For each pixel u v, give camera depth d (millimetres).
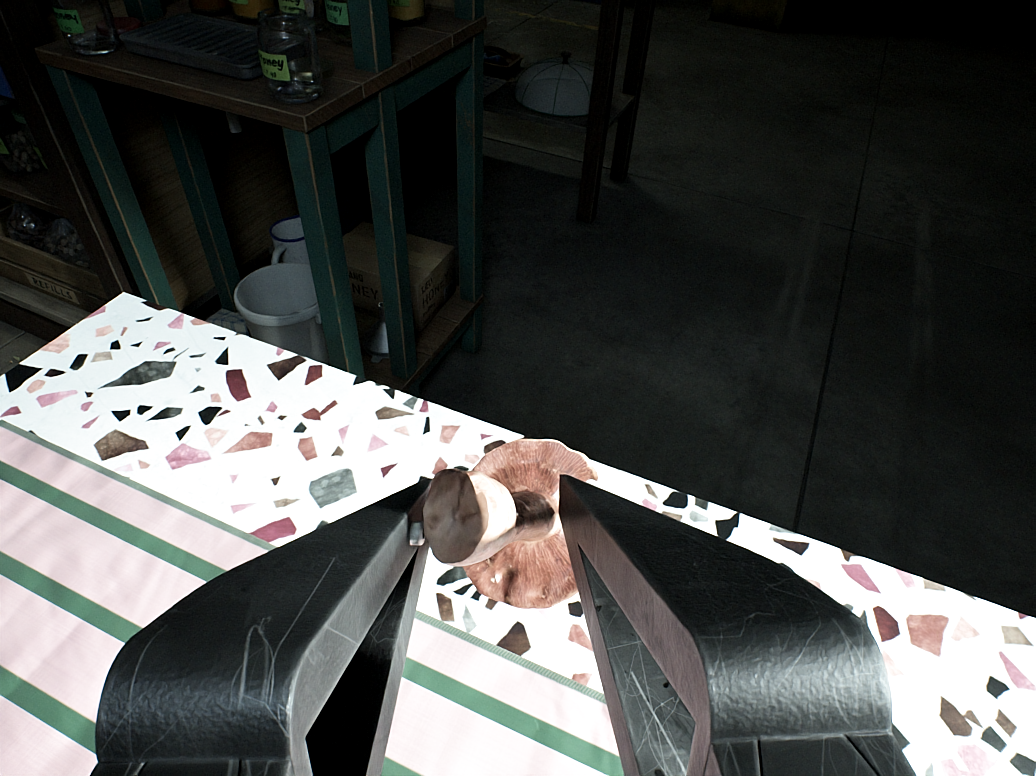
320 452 420
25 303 1512
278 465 412
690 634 71
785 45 3546
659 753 97
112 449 414
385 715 105
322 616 77
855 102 3004
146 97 1260
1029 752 310
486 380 1598
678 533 102
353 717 101
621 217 2172
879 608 361
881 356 1731
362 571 90
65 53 950
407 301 1247
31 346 1610
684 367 1664
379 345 1393
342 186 1808
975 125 2887
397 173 1073
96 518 377
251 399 450
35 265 1460
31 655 320
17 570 352
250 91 877
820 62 3376
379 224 1121
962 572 1278
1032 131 2875
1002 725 319
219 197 1507
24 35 977
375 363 1389
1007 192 2441
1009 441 1533
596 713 314
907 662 339
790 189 2368
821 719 68
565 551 151
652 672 107
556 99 2084
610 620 115
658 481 1404
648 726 100
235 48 934
